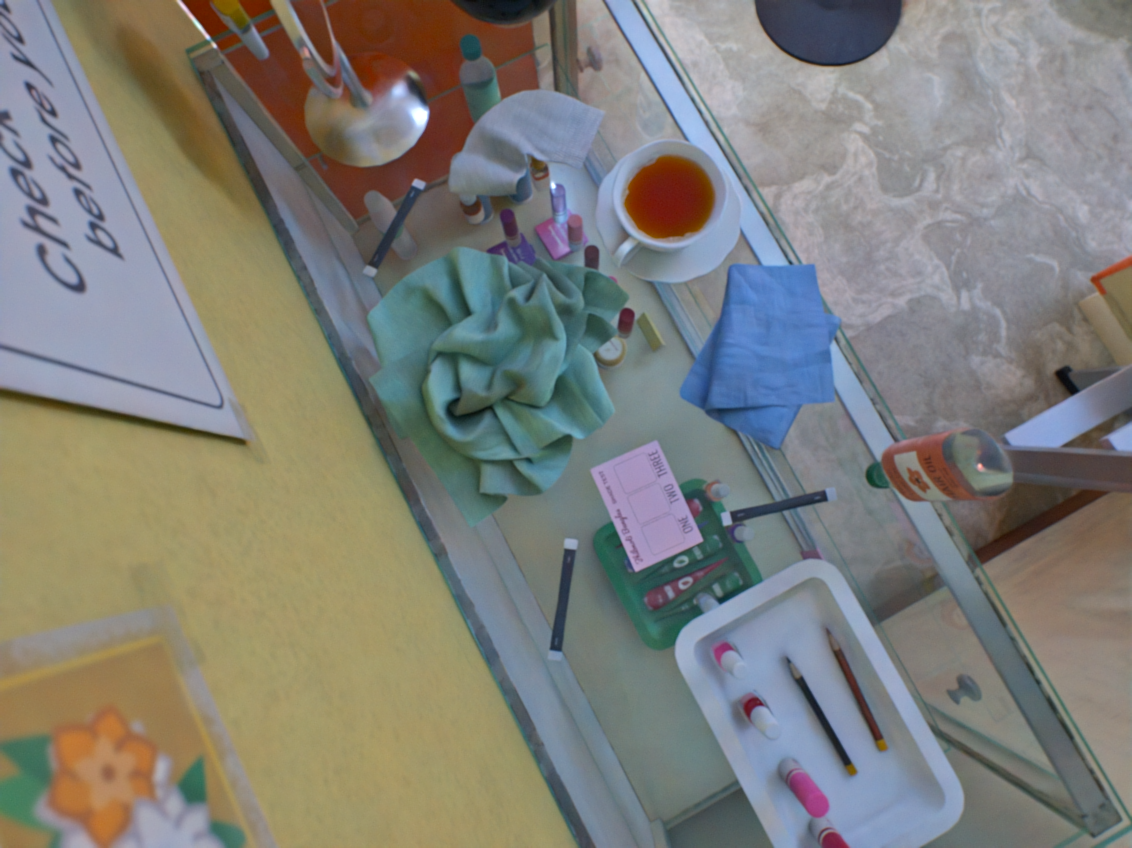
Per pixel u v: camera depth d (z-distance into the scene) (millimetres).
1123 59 1693
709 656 579
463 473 601
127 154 387
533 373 566
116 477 232
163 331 307
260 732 237
